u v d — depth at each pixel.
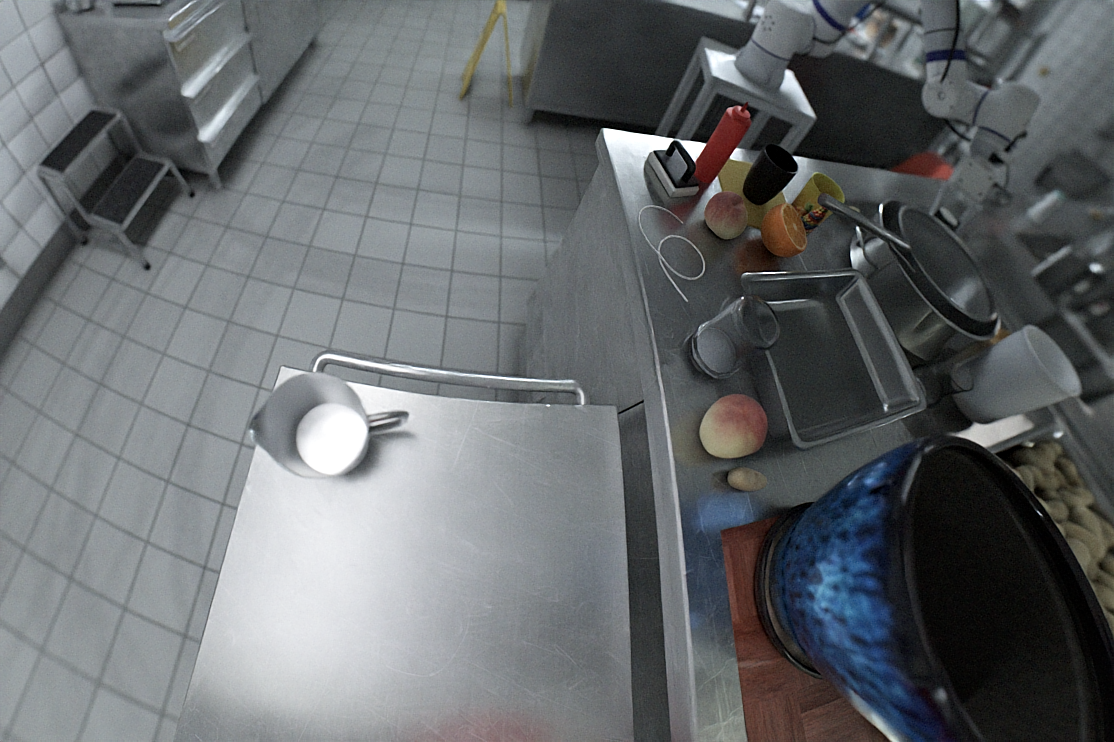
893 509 0.135
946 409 0.320
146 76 1.276
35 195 1.106
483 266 1.577
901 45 2.080
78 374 0.946
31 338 0.973
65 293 1.155
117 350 1.059
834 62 1.732
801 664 0.134
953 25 0.510
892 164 2.388
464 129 2.229
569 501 0.373
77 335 1.049
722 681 0.149
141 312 1.195
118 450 0.809
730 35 1.759
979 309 0.370
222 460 0.885
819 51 1.057
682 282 0.547
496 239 1.687
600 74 2.004
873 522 0.140
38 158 1.119
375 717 0.169
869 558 0.123
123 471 0.765
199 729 0.131
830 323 0.469
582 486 0.388
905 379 0.330
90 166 1.411
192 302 1.278
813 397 0.379
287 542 0.307
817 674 0.123
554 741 0.153
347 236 1.622
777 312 0.495
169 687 0.368
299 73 2.497
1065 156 1.347
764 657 0.156
